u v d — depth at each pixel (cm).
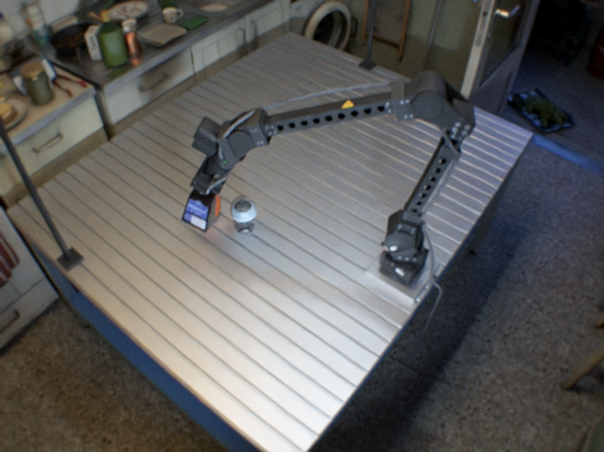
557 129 292.4
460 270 219.6
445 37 266.1
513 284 214.3
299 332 118.9
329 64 200.3
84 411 173.9
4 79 172.3
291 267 131.8
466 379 184.5
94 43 174.1
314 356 114.8
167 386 158.4
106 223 143.2
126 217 143.3
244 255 134.3
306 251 136.5
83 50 183.6
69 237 137.9
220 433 148.4
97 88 169.8
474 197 149.8
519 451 164.4
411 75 297.9
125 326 119.1
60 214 143.9
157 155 161.7
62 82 168.8
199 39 194.2
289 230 140.4
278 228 140.8
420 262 121.8
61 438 166.2
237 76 193.8
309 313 122.4
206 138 104.3
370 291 127.9
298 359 114.1
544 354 190.7
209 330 118.9
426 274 128.4
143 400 178.1
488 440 167.9
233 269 131.2
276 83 190.5
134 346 167.9
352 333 118.7
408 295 124.1
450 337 197.0
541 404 176.2
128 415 173.9
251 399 107.4
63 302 206.0
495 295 210.5
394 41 283.6
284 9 233.2
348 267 131.9
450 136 93.2
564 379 182.8
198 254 135.9
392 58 298.4
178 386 158.6
